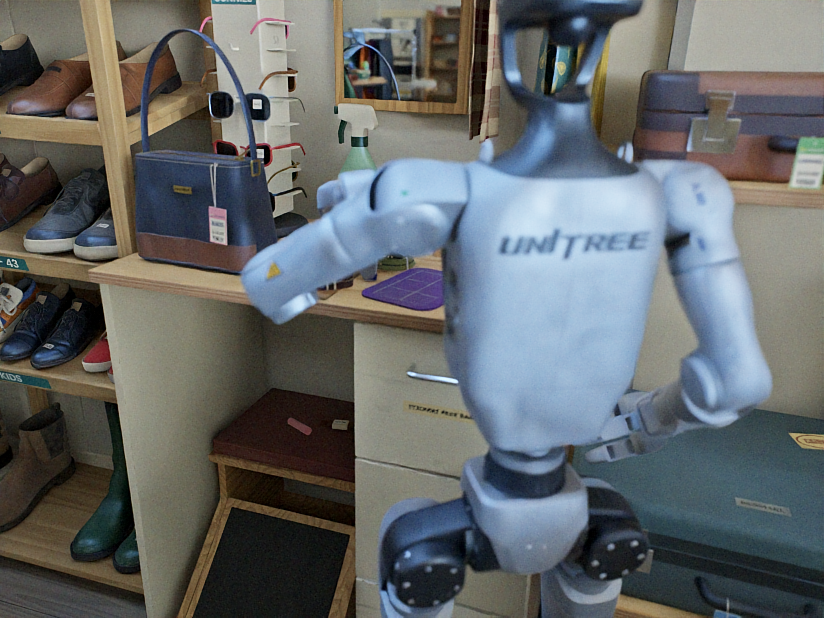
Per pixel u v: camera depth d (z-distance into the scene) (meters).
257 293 0.688
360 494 1.078
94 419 1.921
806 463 1.076
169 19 1.441
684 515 0.947
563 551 0.757
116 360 1.156
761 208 1.208
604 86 1.107
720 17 1.132
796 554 0.911
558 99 0.607
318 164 1.445
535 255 0.603
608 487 0.850
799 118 0.808
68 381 1.367
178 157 1.075
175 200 1.080
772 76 0.807
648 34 1.172
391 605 0.828
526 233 0.595
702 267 0.654
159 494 1.313
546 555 0.751
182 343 1.319
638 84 1.202
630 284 0.638
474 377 0.650
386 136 1.377
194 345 1.358
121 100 1.142
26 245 1.307
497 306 0.618
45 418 1.878
